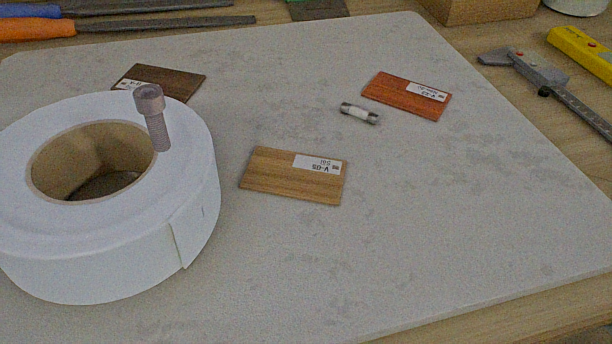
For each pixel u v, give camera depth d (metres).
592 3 0.590
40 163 0.291
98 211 0.254
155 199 0.262
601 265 0.302
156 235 0.251
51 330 0.257
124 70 0.456
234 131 0.392
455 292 0.283
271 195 0.338
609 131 0.418
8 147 0.291
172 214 0.255
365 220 0.324
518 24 0.588
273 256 0.299
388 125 0.405
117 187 0.339
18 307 0.266
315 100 0.429
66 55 0.473
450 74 0.471
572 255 0.307
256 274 0.288
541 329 0.280
